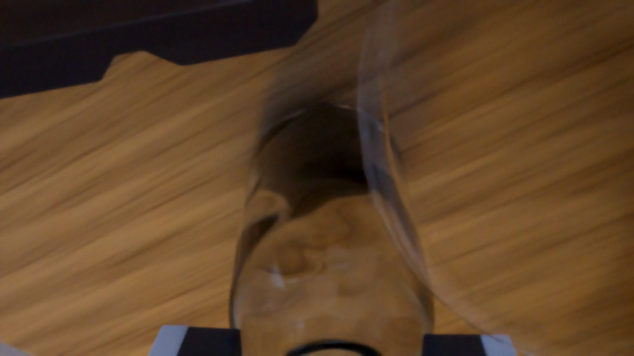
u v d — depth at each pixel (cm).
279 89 19.7
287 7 6.8
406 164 20.5
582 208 20.8
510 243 21.5
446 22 18.5
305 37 19.0
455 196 20.9
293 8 6.8
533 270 21.9
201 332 14.7
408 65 19.1
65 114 20.6
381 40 18.9
